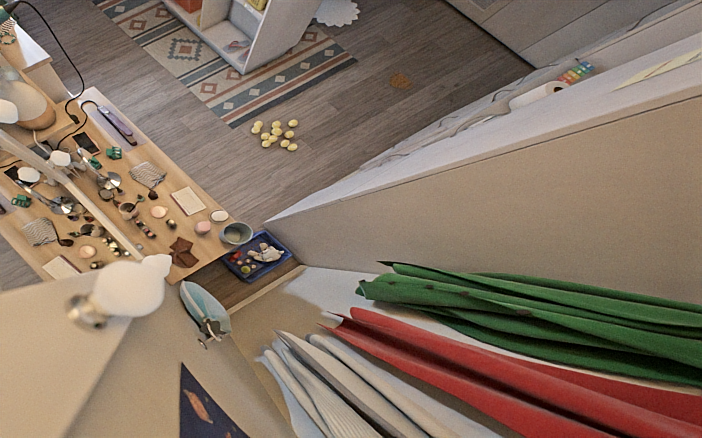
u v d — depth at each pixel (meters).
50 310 0.154
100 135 1.083
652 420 0.297
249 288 1.735
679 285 0.422
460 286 0.602
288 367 0.772
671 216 0.373
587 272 0.507
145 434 0.183
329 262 1.384
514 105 0.976
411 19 2.109
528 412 0.364
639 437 0.291
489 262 0.654
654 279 0.439
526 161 0.449
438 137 0.966
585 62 0.995
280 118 1.943
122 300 0.159
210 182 1.851
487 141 0.550
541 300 0.486
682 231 0.376
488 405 0.399
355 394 0.496
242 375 0.683
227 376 0.534
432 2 2.141
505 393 0.432
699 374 0.348
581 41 1.802
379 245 0.943
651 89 0.344
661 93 0.316
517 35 1.989
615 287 0.490
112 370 0.214
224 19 1.932
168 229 1.023
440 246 0.733
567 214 0.462
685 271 0.404
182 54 2.011
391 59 2.045
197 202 1.032
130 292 0.159
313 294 1.260
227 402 0.393
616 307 0.398
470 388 0.432
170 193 1.048
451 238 0.685
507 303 0.508
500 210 0.541
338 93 1.987
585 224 0.453
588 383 0.375
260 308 1.455
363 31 2.082
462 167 0.534
